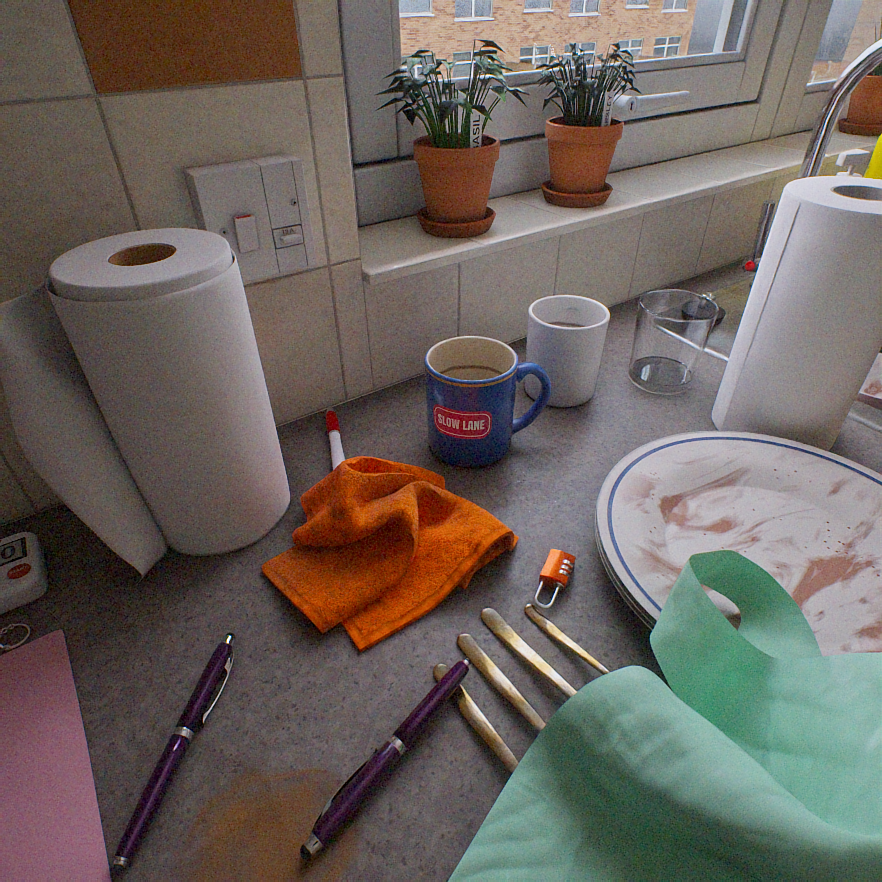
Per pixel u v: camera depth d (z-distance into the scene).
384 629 0.405
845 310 0.459
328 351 0.599
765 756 0.301
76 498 0.407
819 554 0.437
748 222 0.924
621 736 0.264
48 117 0.385
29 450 0.396
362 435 0.592
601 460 0.555
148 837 0.310
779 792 0.227
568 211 0.716
